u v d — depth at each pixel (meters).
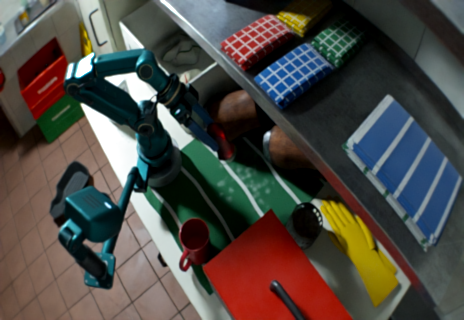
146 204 0.971
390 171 0.486
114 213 0.472
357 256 0.859
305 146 0.570
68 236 0.427
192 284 0.858
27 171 2.107
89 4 1.213
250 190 0.984
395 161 0.495
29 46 1.868
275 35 0.665
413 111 0.594
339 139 0.563
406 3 0.257
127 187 0.769
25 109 2.154
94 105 0.734
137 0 1.148
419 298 0.960
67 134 2.248
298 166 0.919
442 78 0.573
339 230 0.898
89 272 0.504
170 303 1.694
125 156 1.052
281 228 0.752
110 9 1.086
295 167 0.932
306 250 0.893
